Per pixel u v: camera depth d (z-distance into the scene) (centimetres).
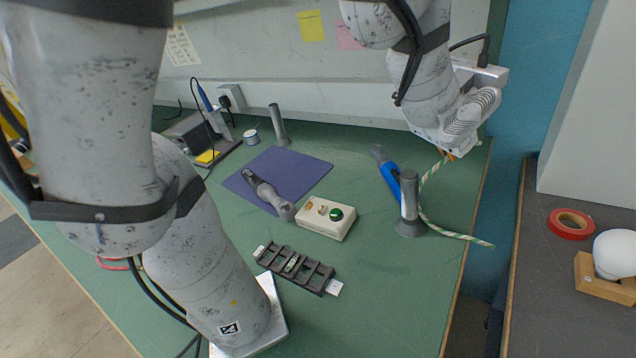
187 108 135.8
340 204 55.8
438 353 35.2
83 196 19.5
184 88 117.9
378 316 40.2
